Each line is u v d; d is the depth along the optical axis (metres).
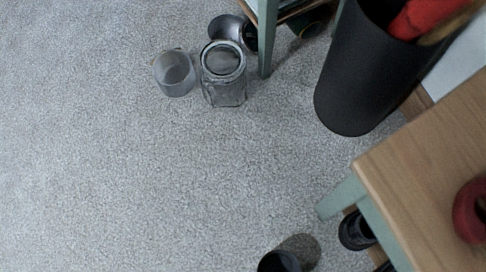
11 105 1.032
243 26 0.993
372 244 0.827
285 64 1.046
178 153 0.982
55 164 0.978
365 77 0.687
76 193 0.956
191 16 1.095
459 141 0.502
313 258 0.905
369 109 0.800
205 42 1.069
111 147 0.989
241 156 0.977
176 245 0.918
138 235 0.925
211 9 1.101
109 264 0.905
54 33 1.097
